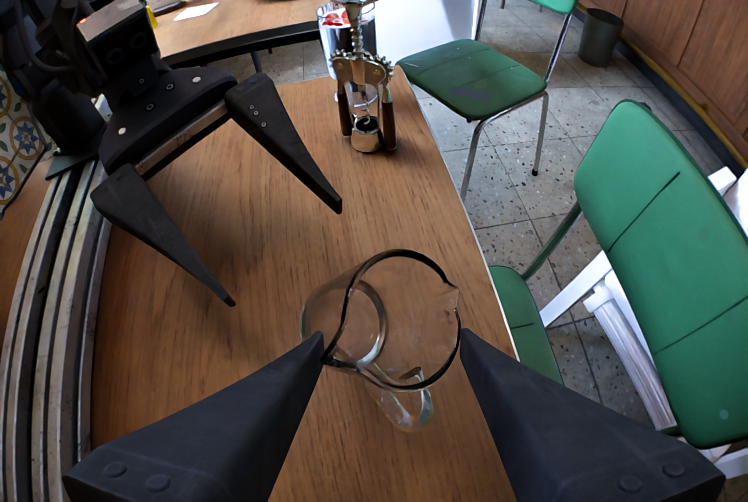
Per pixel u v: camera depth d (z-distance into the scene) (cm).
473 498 19.0
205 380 25.5
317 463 21.5
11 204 43.1
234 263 31.5
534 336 53.0
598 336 91.8
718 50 105.3
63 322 24.9
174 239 17.8
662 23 137.3
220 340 27.3
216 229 34.0
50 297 26.6
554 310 84.7
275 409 8.7
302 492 20.4
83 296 28.9
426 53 105.1
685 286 24.5
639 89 159.9
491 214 121.4
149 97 21.0
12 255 36.3
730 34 93.7
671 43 136.3
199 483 5.2
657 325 28.0
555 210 119.3
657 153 27.1
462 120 151.7
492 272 60.7
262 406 8.5
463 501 19.0
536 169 126.4
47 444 19.3
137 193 18.6
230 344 27.1
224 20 69.2
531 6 229.7
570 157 133.4
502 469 19.8
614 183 33.5
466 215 31.8
